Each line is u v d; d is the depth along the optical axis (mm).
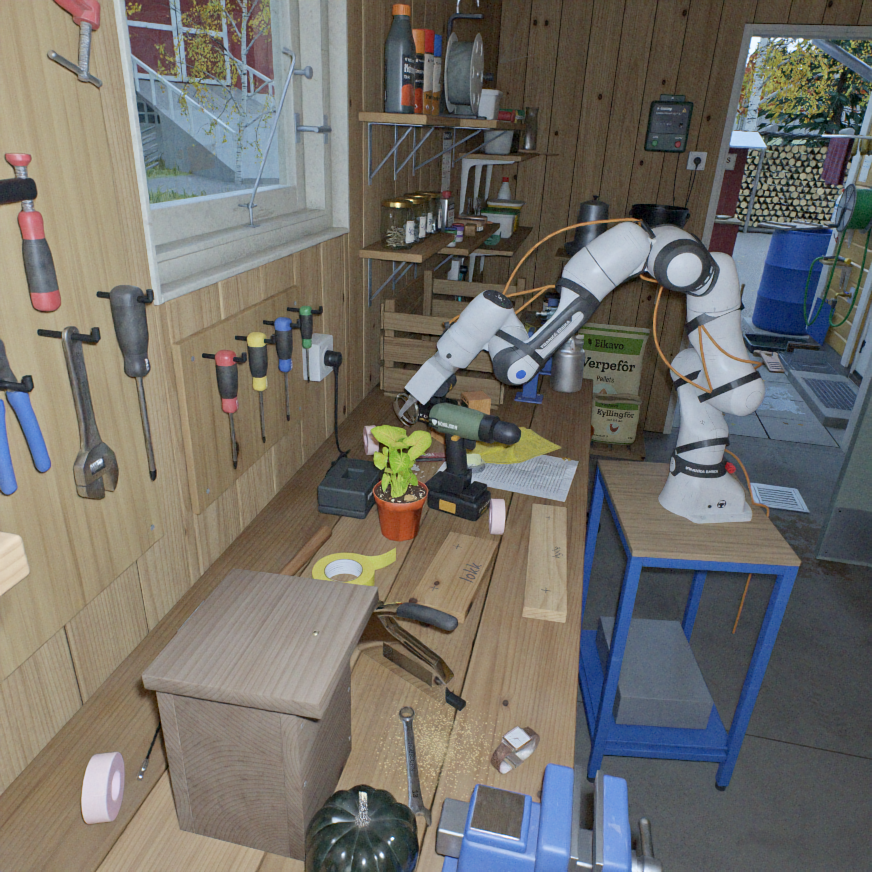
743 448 3889
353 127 1601
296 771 665
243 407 1210
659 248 1385
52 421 766
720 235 5797
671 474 1689
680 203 3513
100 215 797
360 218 1733
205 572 1170
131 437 909
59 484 789
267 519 1333
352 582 1115
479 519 1370
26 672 800
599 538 2952
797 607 2577
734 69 3230
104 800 720
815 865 1657
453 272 2896
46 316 737
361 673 972
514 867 653
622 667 1891
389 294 2082
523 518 1381
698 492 1629
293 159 1521
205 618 708
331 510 1345
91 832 740
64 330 714
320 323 1559
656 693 1808
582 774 1862
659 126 3324
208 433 1104
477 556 1215
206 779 700
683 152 3355
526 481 1526
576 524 1370
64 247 749
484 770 835
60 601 817
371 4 1609
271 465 1399
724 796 1820
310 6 1426
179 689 631
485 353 1847
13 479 664
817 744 1992
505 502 1437
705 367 1491
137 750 838
